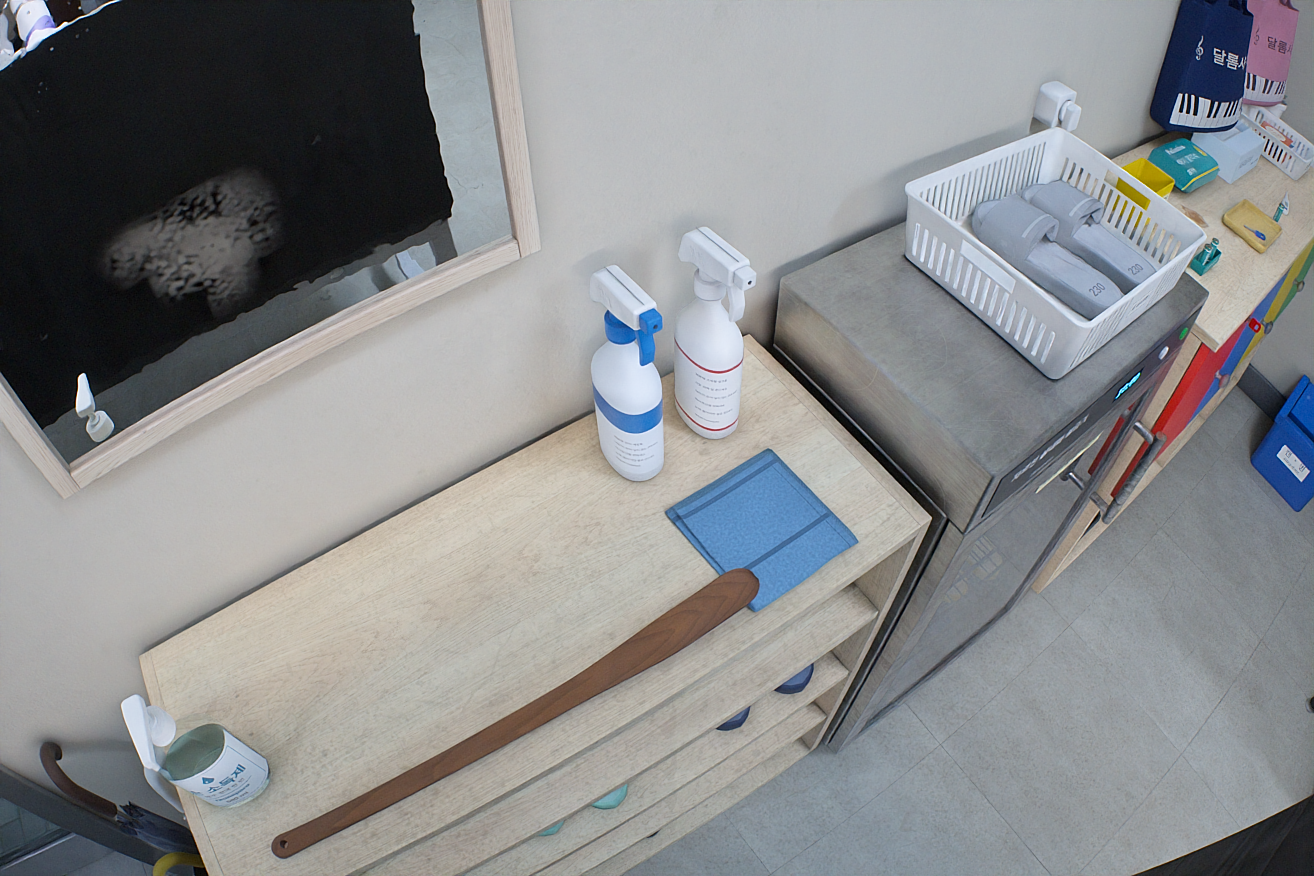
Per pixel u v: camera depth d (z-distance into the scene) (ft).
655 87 2.247
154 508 2.132
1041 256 3.019
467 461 2.902
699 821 4.600
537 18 1.869
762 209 2.904
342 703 2.343
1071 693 5.194
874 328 2.862
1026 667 5.358
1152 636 5.411
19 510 1.774
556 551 2.698
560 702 2.336
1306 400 5.702
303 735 2.266
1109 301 2.835
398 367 2.414
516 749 2.269
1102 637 5.451
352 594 2.591
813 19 2.376
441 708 2.347
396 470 2.709
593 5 1.930
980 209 3.174
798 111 2.647
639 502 2.815
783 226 3.041
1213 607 5.507
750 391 3.118
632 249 2.669
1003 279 3.027
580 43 1.997
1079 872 4.344
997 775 4.867
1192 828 4.381
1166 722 4.948
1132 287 2.927
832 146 2.876
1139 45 3.688
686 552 2.689
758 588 2.531
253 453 2.265
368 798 2.121
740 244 2.970
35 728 2.289
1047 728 5.045
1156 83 4.132
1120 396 2.972
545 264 2.492
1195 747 4.782
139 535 2.152
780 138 2.694
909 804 4.797
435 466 2.817
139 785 2.936
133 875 4.247
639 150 2.387
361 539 2.727
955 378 2.710
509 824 2.737
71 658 2.235
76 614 2.146
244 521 2.414
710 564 2.659
